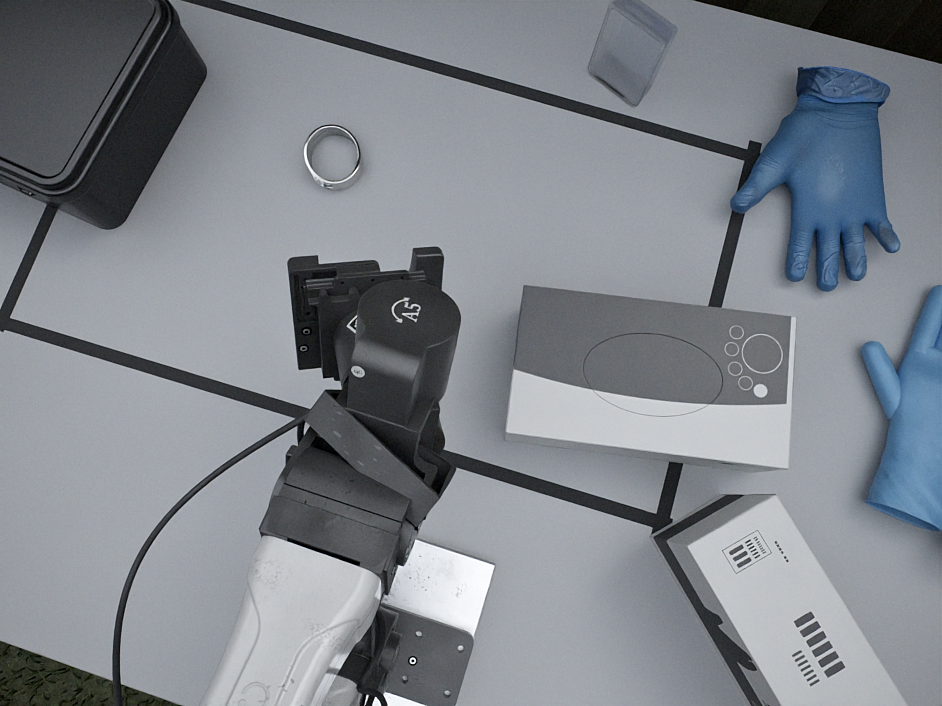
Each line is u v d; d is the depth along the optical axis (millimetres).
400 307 401
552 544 689
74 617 690
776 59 771
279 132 773
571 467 701
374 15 795
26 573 699
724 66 771
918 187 741
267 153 769
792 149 710
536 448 705
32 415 726
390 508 384
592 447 655
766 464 614
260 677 331
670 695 662
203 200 762
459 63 781
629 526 690
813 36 775
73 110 669
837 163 714
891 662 661
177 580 693
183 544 699
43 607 692
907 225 734
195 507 705
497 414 712
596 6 788
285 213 756
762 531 556
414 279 497
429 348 383
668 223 742
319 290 482
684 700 661
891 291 723
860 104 716
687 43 777
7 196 769
